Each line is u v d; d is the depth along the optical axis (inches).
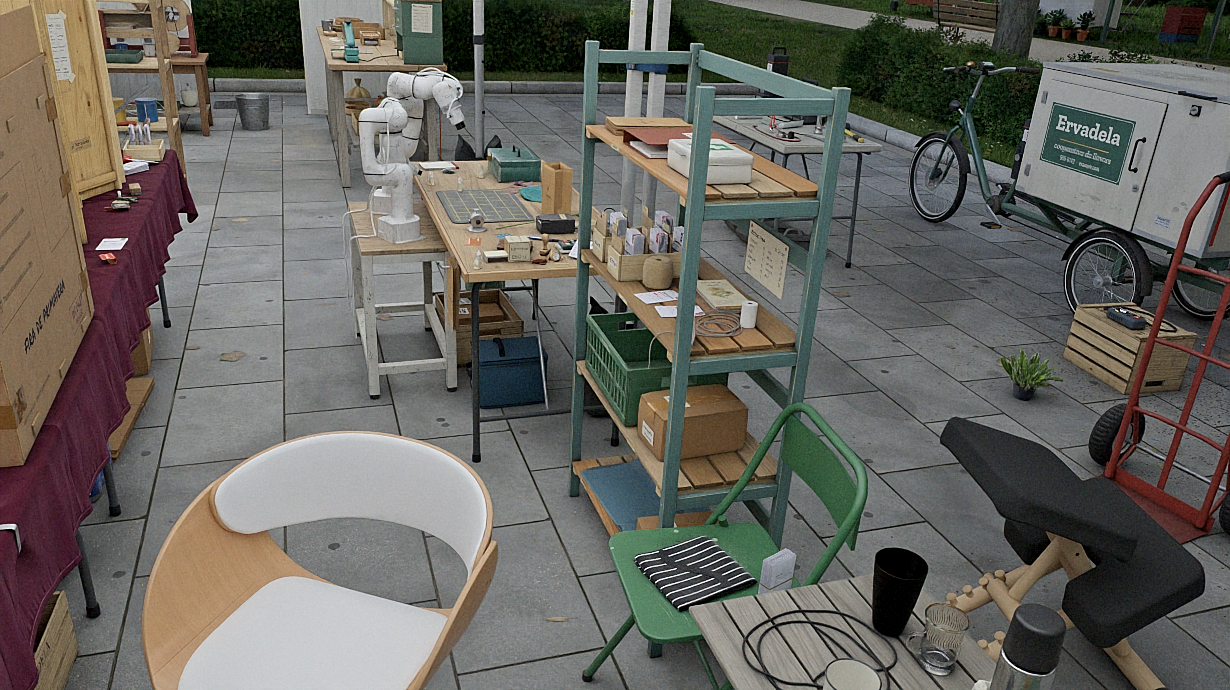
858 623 65.77
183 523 67.88
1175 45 674.27
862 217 256.72
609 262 99.84
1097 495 87.88
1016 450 89.53
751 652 62.47
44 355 75.97
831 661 57.53
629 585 77.21
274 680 63.58
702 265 104.24
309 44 329.31
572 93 425.89
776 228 205.40
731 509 120.80
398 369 142.33
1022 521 80.08
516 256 116.21
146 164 146.90
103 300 97.89
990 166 306.62
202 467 122.96
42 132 81.01
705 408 92.78
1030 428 146.37
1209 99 154.70
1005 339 180.12
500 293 167.67
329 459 74.73
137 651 91.91
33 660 60.33
